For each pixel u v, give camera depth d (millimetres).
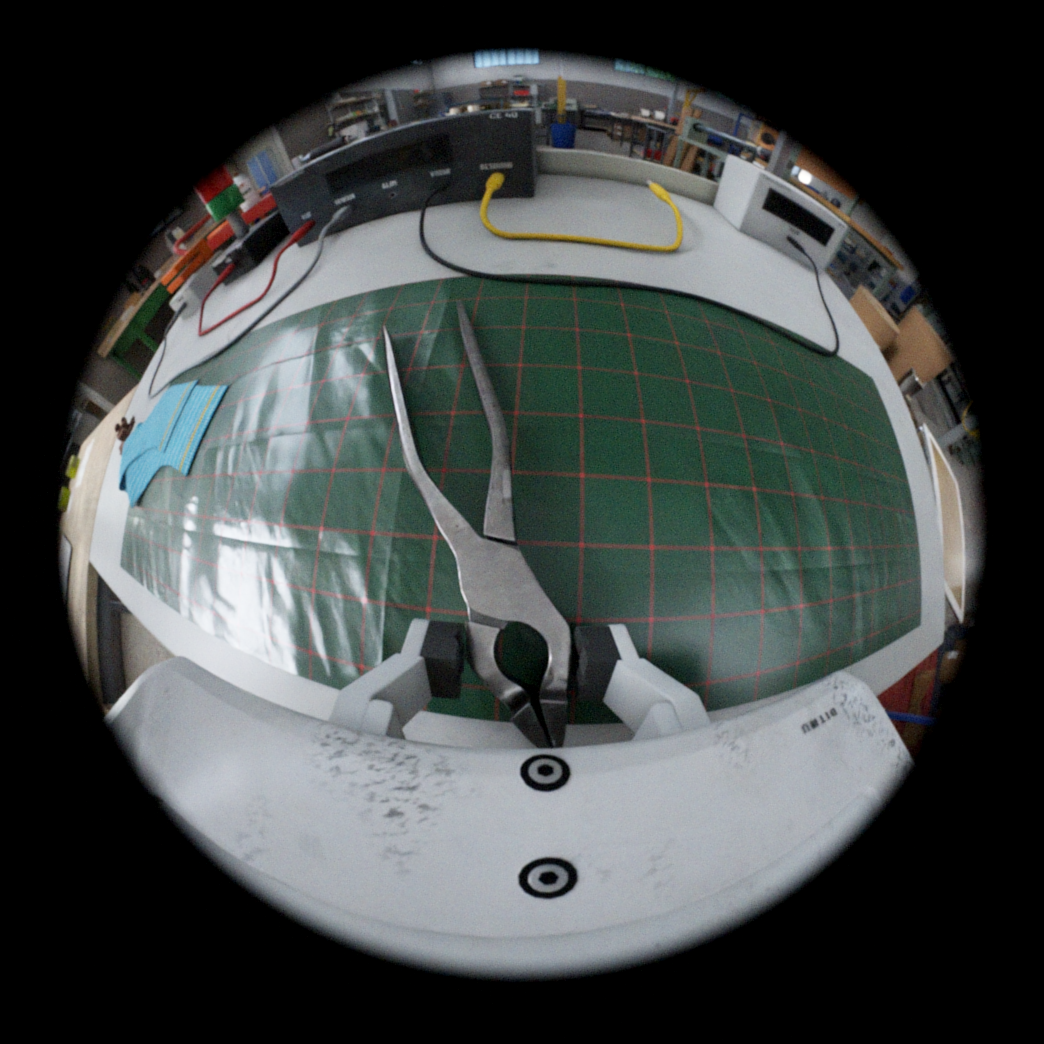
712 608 115
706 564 120
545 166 236
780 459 131
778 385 144
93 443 239
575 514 128
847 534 118
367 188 177
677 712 61
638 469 132
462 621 119
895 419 141
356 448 140
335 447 141
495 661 94
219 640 116
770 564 118
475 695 111
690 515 126
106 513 154
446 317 161
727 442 134
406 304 167
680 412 139
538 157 221
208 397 163
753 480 129
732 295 168
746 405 140
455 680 83
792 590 114
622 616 117
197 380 173
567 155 214
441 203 219
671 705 63
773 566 118
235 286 236
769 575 117
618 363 147
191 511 138
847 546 116
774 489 127
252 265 235
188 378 182
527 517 128
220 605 121
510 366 148
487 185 177
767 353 151
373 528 129
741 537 122
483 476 133
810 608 111
